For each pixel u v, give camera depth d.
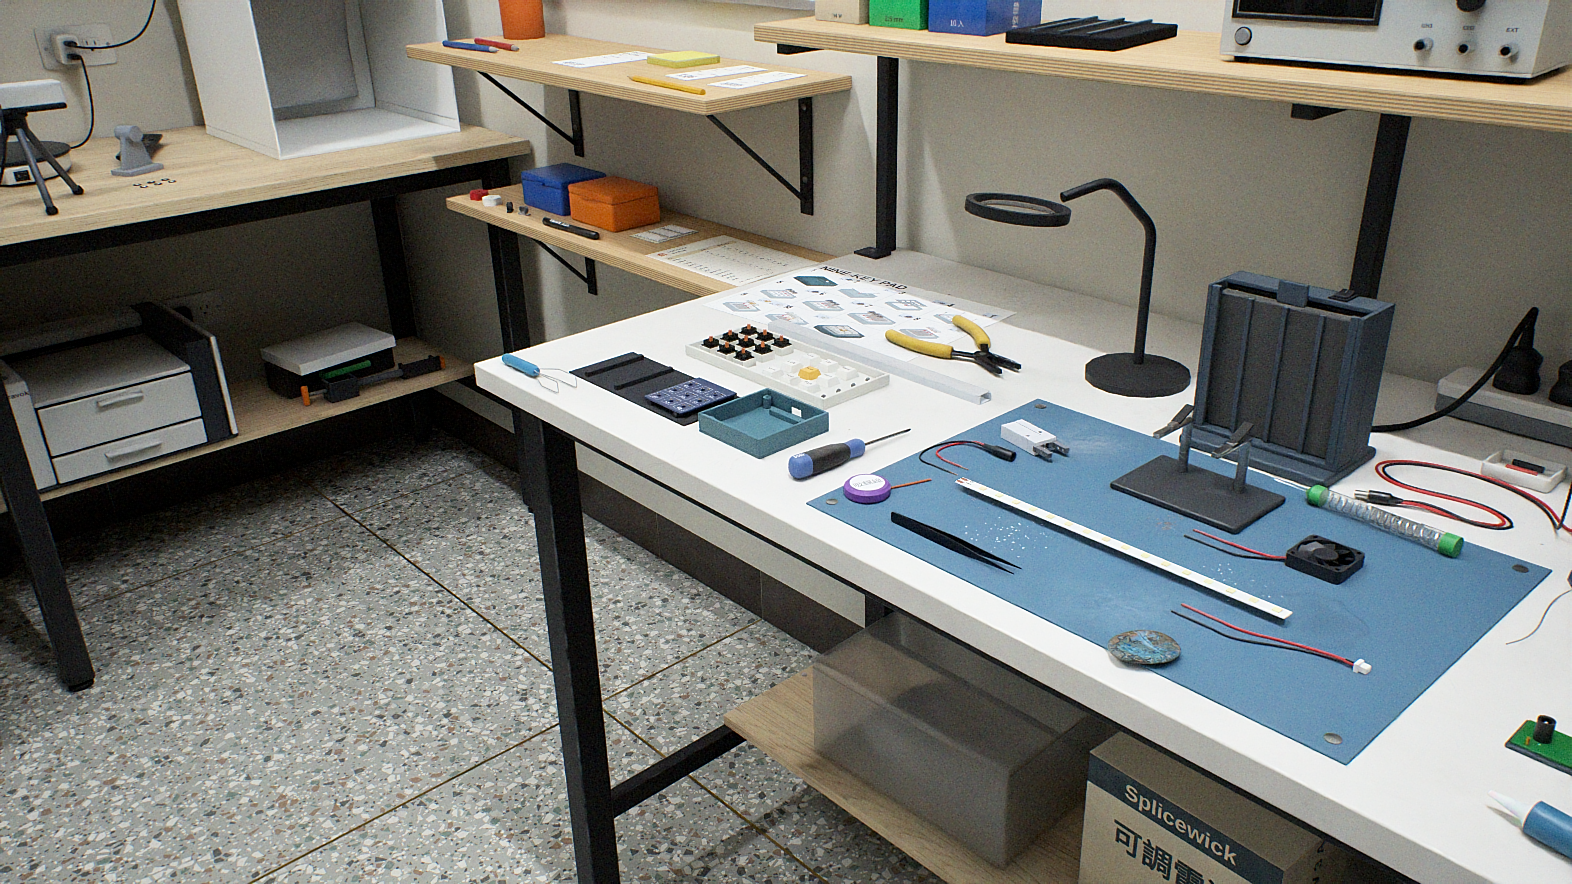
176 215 1.906
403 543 2.475
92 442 2.144
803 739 1.625
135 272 2.463
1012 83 1.457
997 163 1.508
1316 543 0.901
